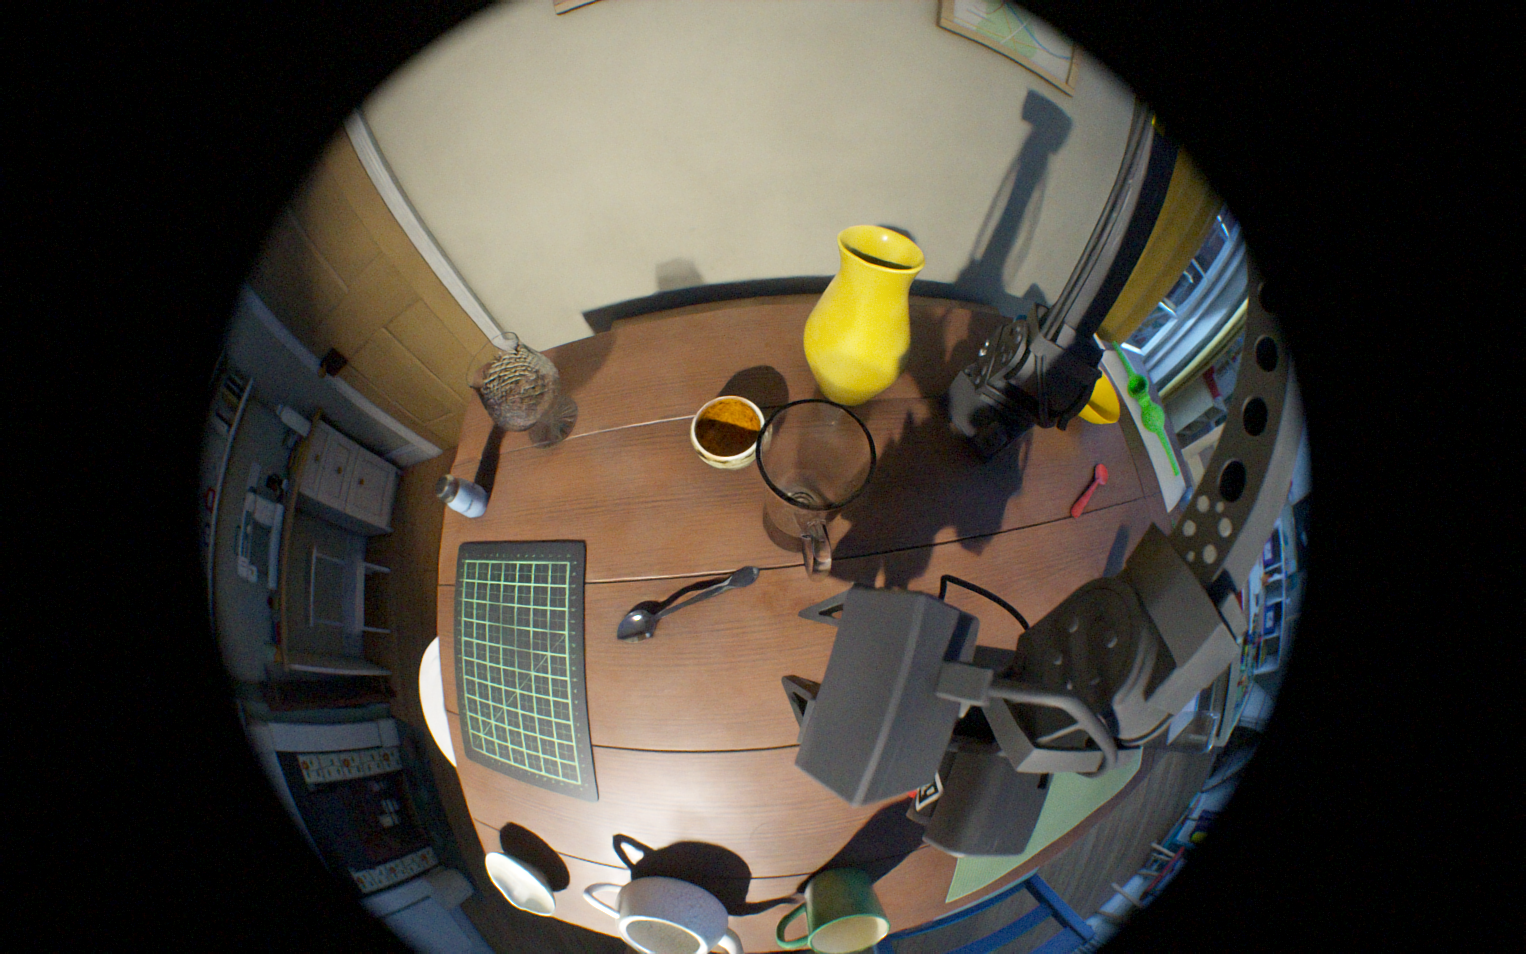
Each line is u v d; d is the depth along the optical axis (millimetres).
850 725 86
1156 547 63
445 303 609
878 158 465
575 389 418
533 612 327
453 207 366
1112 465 350
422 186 261
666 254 704
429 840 613
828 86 304
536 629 321
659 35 165
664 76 265
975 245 657
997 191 470
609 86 257
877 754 74
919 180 503
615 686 305
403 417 969
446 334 720
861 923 158
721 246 705
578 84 228
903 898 197
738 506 357
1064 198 396
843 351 292
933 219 605
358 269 321
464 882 519
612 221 579
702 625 323
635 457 380
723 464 321
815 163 493
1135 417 374
